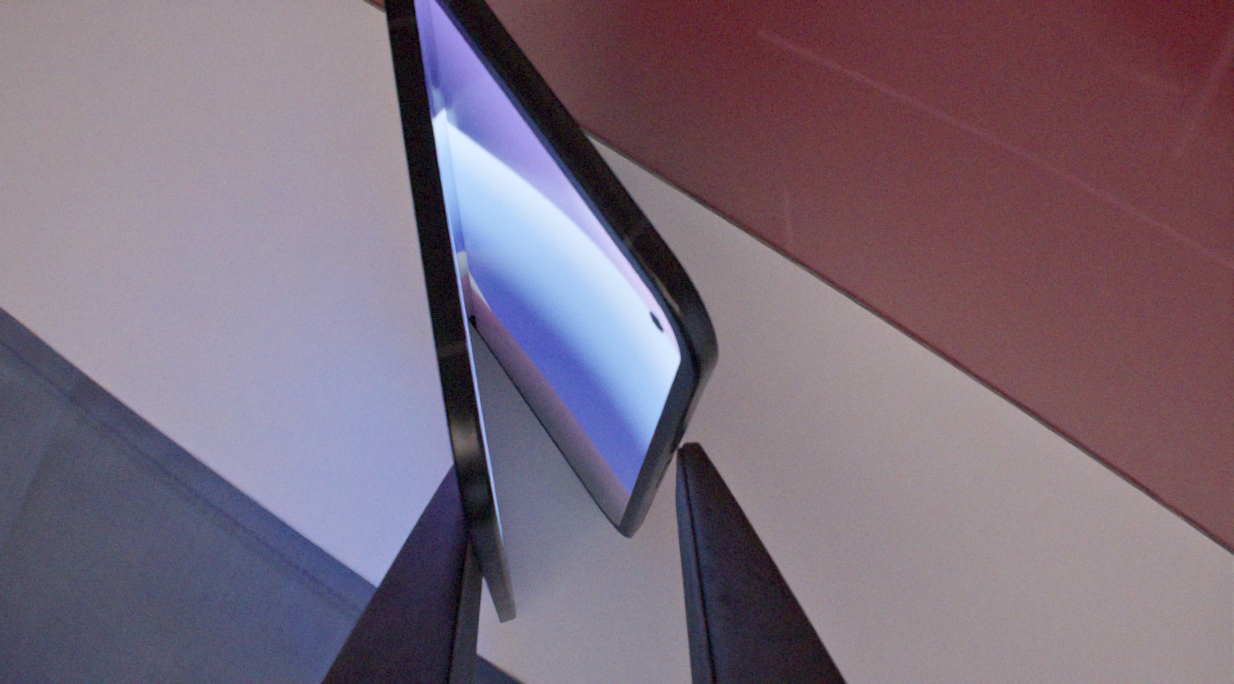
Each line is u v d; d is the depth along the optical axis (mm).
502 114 172
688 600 186
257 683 283
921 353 322
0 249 307
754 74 262
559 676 291
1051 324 276
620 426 224
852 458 313
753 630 165
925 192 262
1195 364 252
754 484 309
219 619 286
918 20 215
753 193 308
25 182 313
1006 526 311
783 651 161
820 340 321
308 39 332
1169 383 265
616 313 180
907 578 305
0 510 287
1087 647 304
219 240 313
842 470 312
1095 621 306
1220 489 291
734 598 172
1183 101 189
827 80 248
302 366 306
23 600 282
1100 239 236
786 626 166
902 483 312
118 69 324
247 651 285
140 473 294
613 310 181
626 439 226
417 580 176
